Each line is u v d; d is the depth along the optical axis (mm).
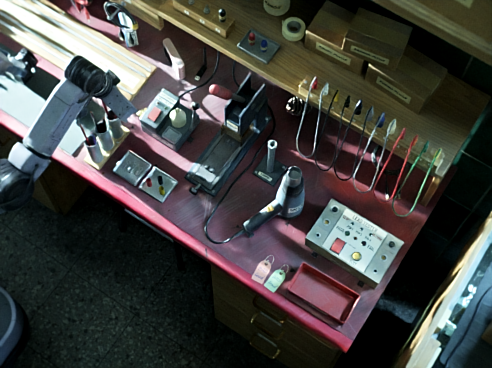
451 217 2463
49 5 2375
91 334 2859
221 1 1958
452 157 1801
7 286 2923
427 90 1788
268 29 1928
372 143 2231
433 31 1335
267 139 2224
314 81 1792
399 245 2052
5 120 2239
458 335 1946
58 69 2307
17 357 2779
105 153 2190
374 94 1862
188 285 2937
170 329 2871
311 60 1896
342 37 1840
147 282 2938
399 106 1851
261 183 2176
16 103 2258
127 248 2989
